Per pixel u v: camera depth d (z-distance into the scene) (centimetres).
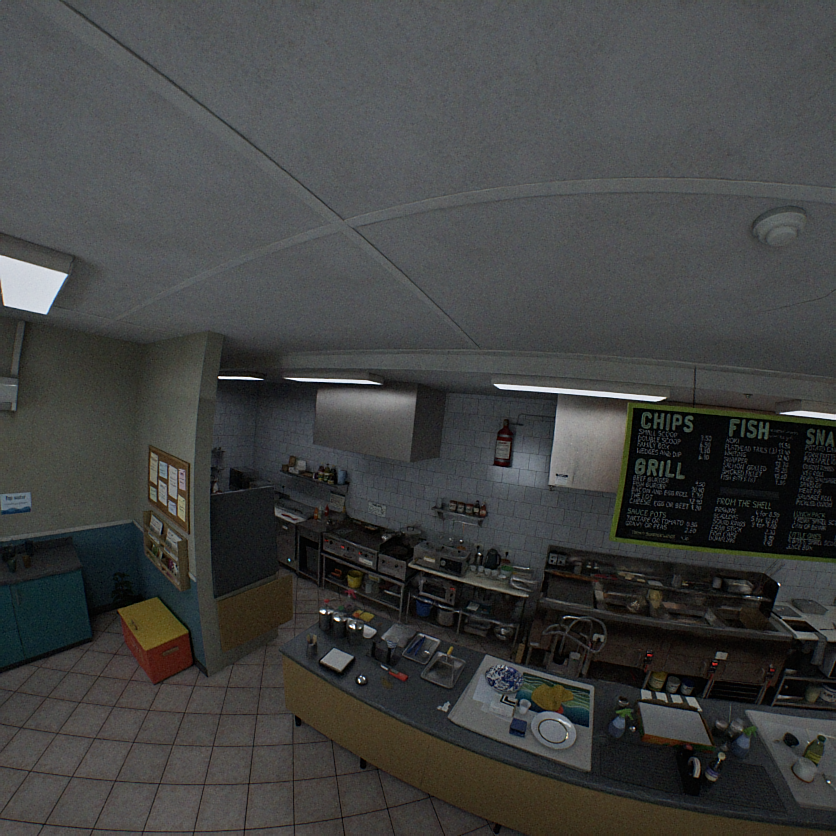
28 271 74.6
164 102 33.5
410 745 138.7
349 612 241.3
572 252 77.1
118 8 17.7
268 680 226.1
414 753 137.2
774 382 137.0
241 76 31.7
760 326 87.2
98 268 95.1
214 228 76.5
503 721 137.5
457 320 154.2
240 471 509.7
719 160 34.6
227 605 232.5
